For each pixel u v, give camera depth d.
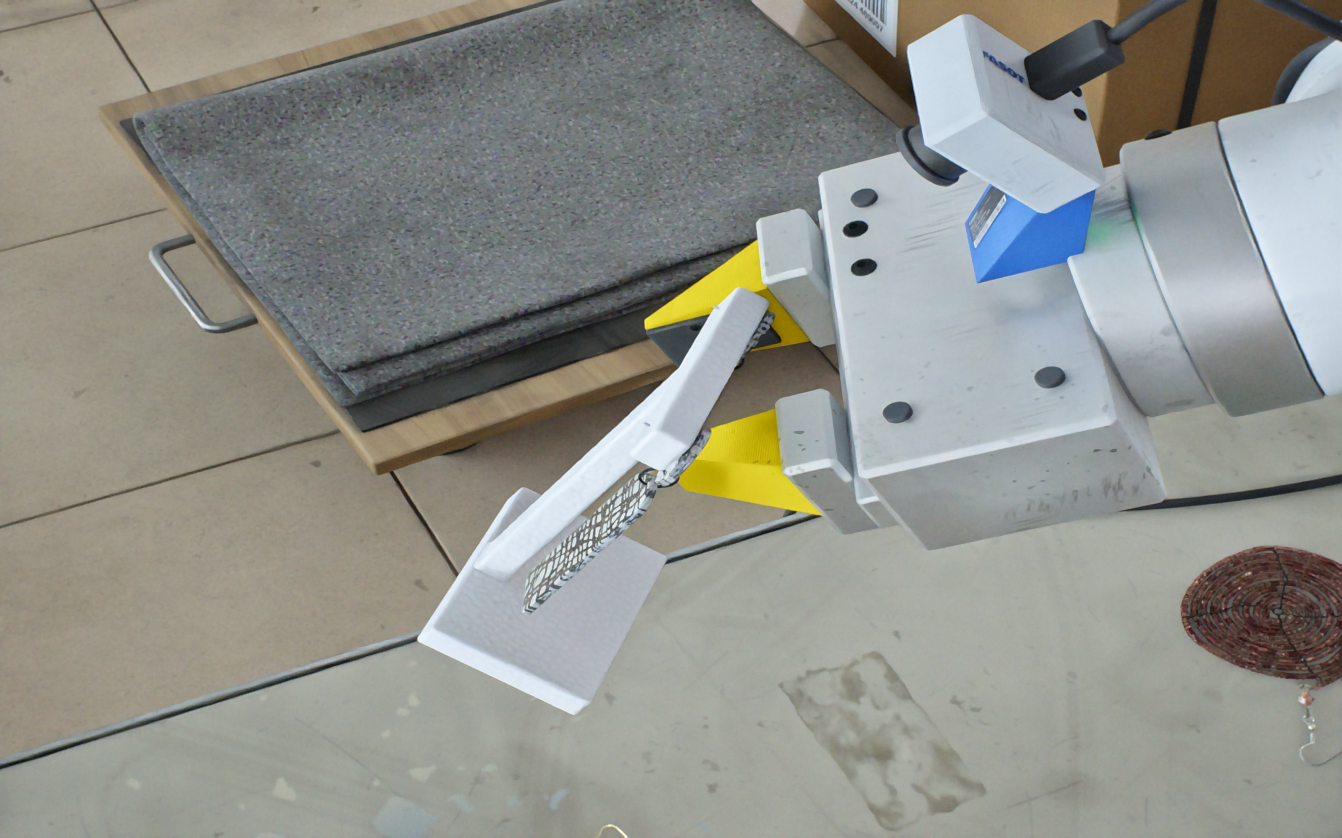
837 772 0.707
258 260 1.973
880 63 2.353
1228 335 0.459
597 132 2.109
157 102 2.187
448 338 1.903
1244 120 0.473
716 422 2.028
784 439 0.485
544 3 2.282
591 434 2.021
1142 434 0.479
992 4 2.054
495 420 1.876
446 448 1.873
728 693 0.730
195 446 2.020
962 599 0.755
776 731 0.719
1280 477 0.791
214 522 1.956
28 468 2.005
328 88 2.133
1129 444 0.460
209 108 2.101
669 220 2.014
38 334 2.127
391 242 2.006
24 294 2.167
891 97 2.354
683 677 0.735
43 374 2.089
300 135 2.114
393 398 1.891
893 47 2.300
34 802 0.706
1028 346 0.473
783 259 0.523
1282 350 0.460
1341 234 0.447
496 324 1.923
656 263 1.959
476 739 0.719
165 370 2.089
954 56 0.436
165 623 1.878
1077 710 0.722
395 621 1.874
